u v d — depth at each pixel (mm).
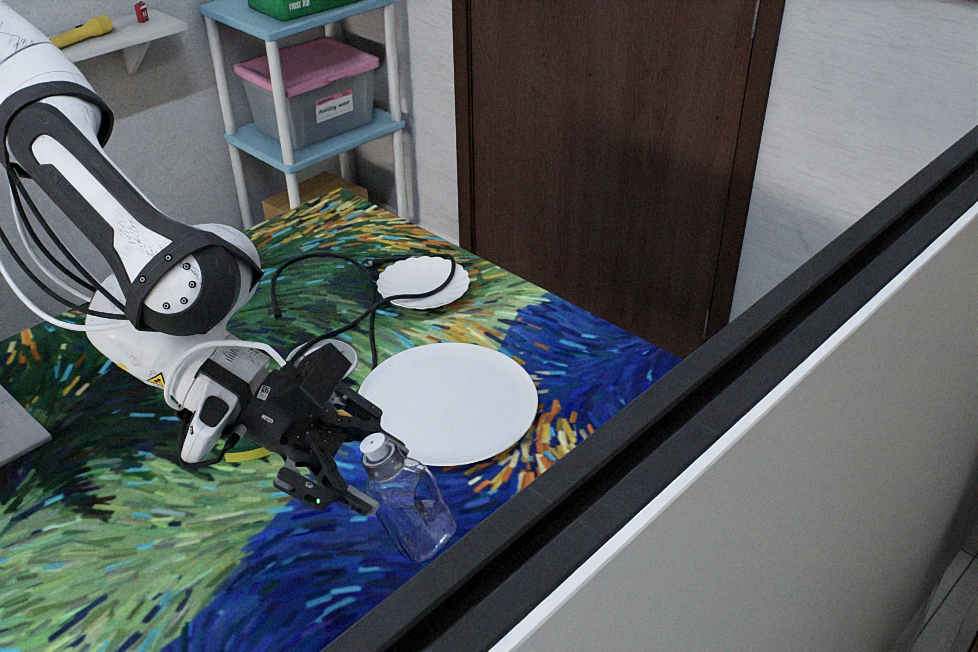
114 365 1497
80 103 899
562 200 2652
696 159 2264
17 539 1214
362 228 1826
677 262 2449
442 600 323
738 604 492
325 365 918
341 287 1665
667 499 357
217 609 1124
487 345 1527
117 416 1401
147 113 2663
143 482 1292
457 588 327
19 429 1364
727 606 478
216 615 1117
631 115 2345
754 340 439
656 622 404
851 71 1897
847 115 1943
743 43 2041
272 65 2499
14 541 1212
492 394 1410
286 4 2475
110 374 1479
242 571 1169
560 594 323
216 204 2958
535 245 2818
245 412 947
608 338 1538
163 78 2654
